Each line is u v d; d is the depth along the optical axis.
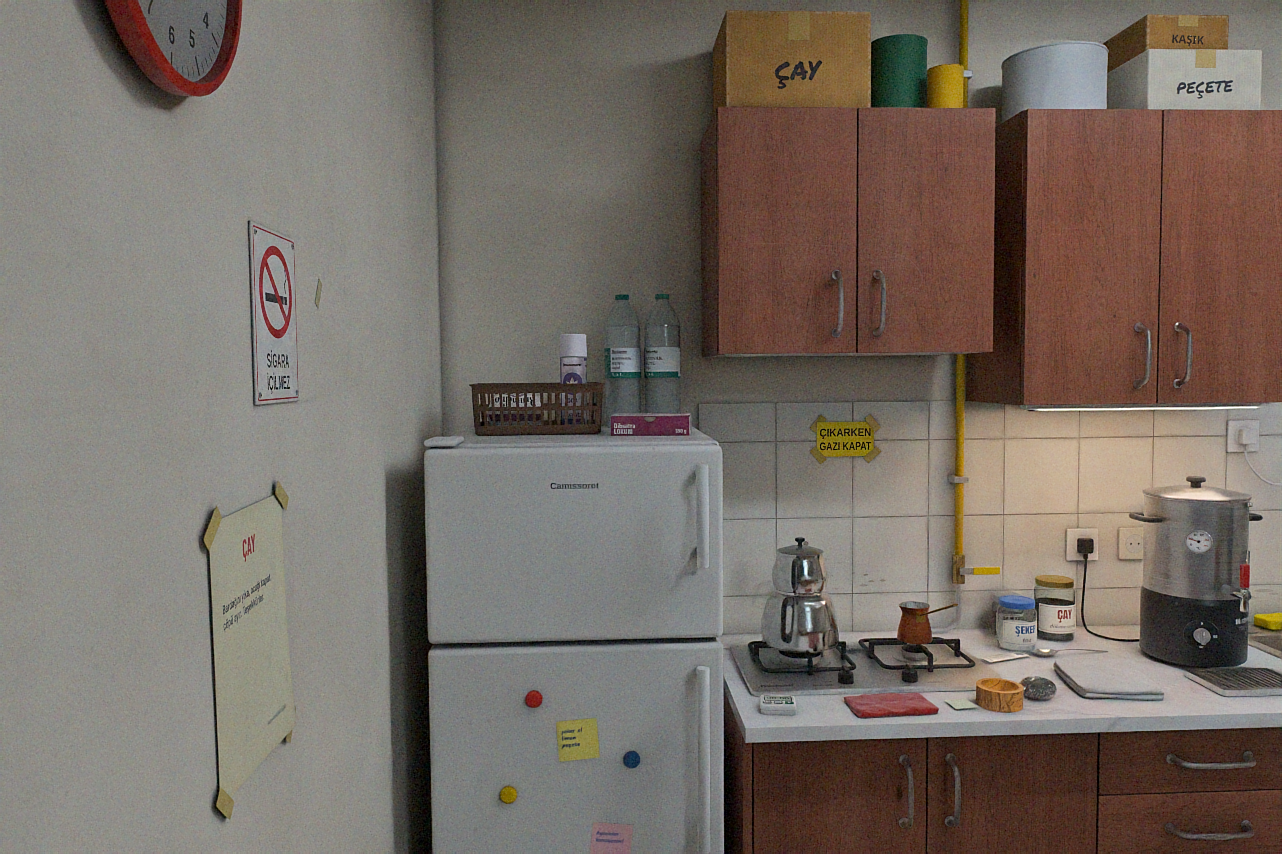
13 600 0.614
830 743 1.795
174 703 0.844
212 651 0.927
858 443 2.348
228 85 0.984
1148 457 2.391
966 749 1.810
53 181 0.665
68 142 0.684
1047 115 2.013
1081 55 2.059
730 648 2.219
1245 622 2.044
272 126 1.117
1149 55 2.078
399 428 1.807
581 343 2.027
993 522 2.379
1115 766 1.828
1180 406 2.115
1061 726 1.776
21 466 0.624
